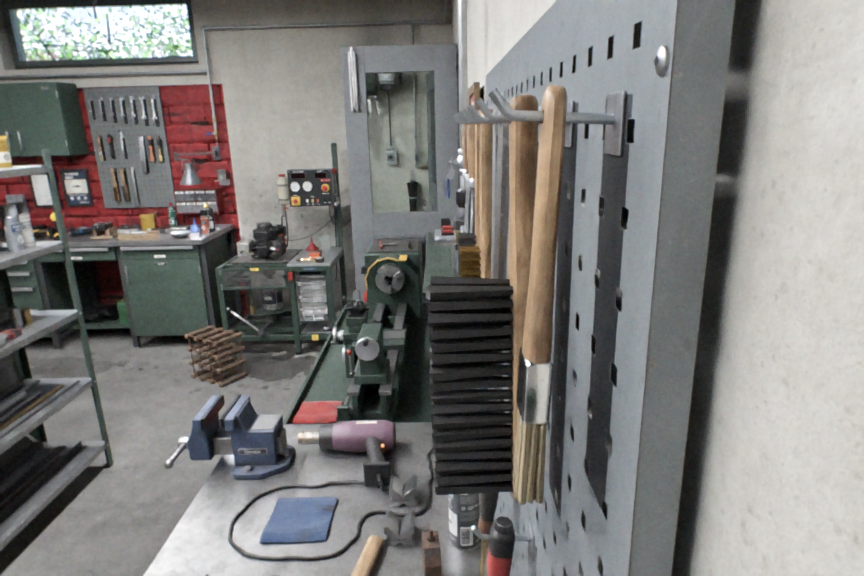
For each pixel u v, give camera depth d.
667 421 0.239
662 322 0.227
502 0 0.988
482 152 0.627
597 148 0.297
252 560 1.099
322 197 4.367
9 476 2.636
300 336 4.359
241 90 4.657
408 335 2.483
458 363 0.391
